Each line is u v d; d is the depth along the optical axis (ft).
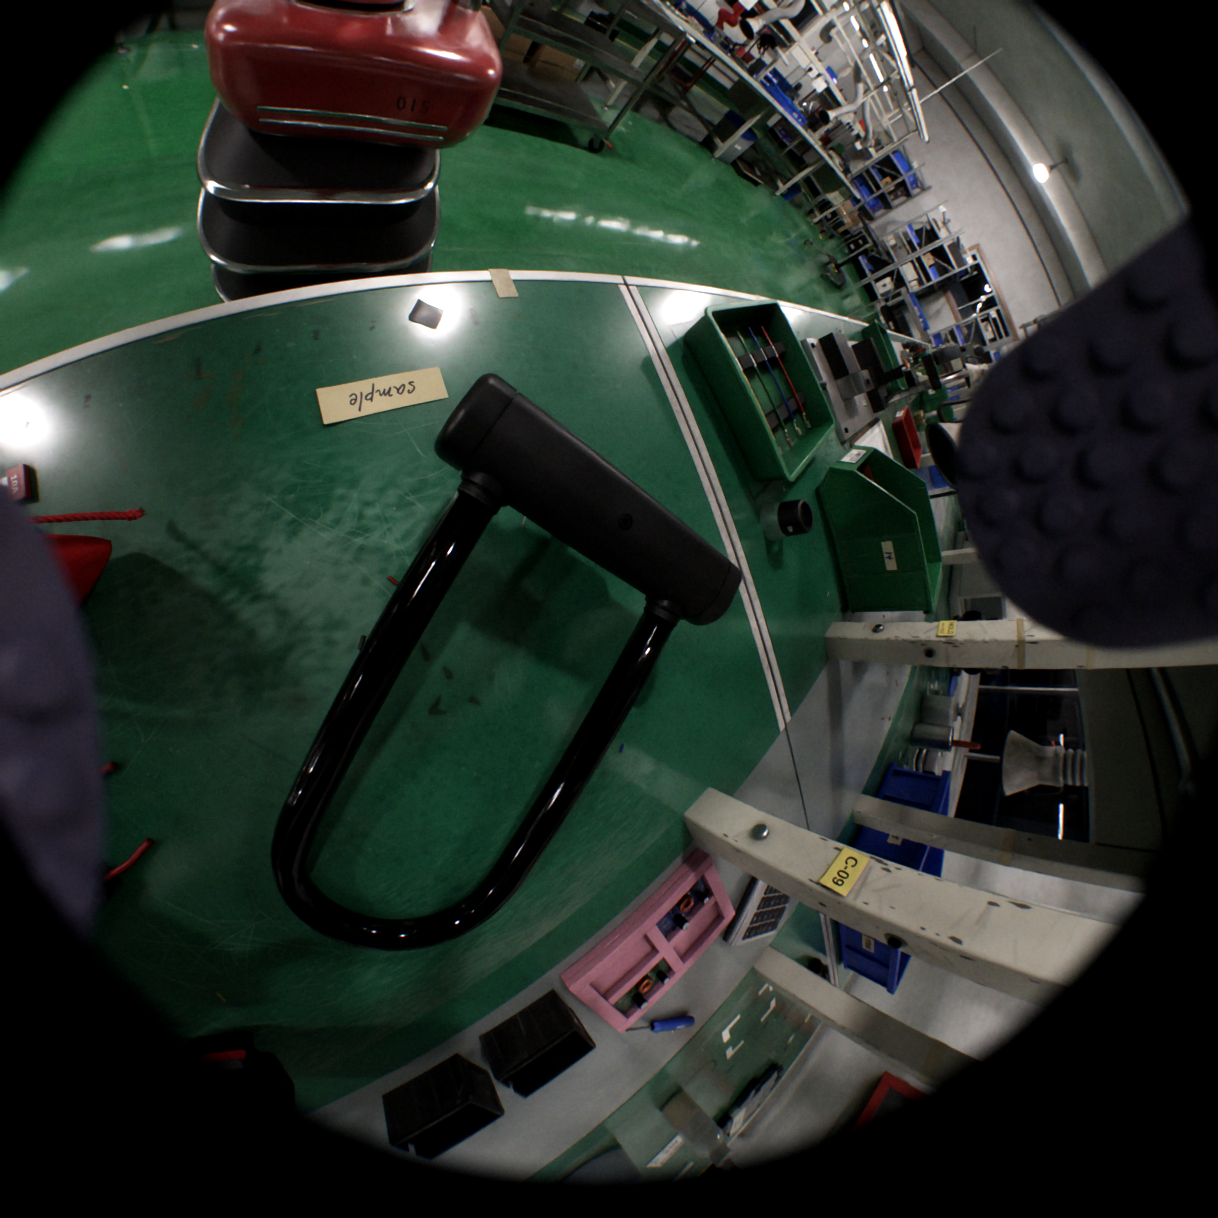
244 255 0.974
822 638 1.378
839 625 1.398
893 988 0.985
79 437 0.324
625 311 1.056
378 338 0.658
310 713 0.490
